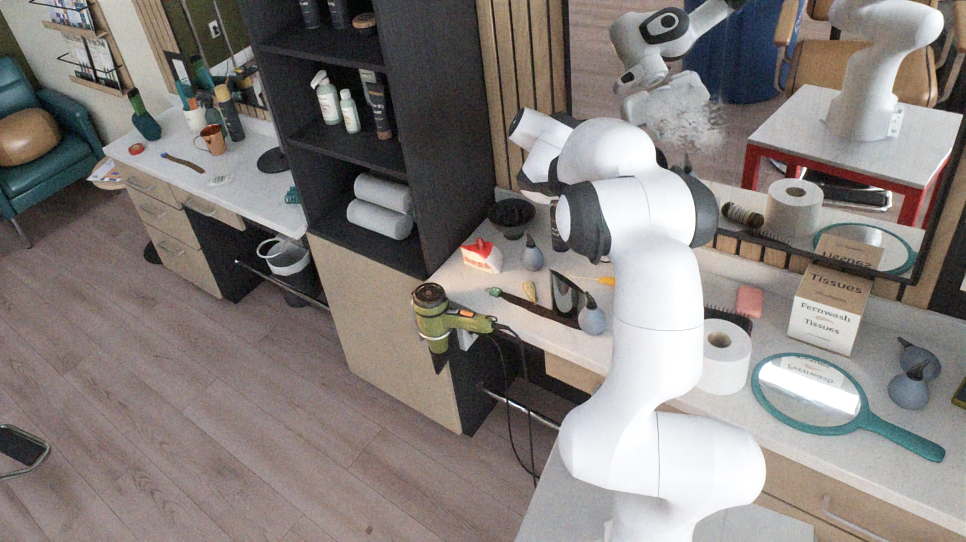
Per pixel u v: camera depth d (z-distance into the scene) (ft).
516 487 6.896
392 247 6.386
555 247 5.843
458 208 6.040
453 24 5.309
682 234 2.985
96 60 11.190
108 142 13.364
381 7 4.628
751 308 4.850
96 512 7.692
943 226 4.030
